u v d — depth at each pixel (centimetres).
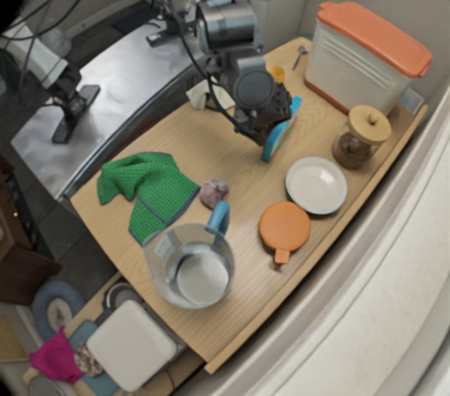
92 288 123.3
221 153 59.8
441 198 23.9
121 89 63.5
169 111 169.8
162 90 65.9
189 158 58.5
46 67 41.2
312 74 65.7
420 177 25.1
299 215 51.7
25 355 76.7
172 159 57.3
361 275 20.6
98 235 49.8
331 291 22.7
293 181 57.6
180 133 60.7
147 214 52.1
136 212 51.4
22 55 35.9
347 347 18.0
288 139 63.1
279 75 68.1
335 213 57.4
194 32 35.4
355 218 61.8
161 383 75.5
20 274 93.6
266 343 24.2
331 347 17.9
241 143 61.3
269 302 43.6
